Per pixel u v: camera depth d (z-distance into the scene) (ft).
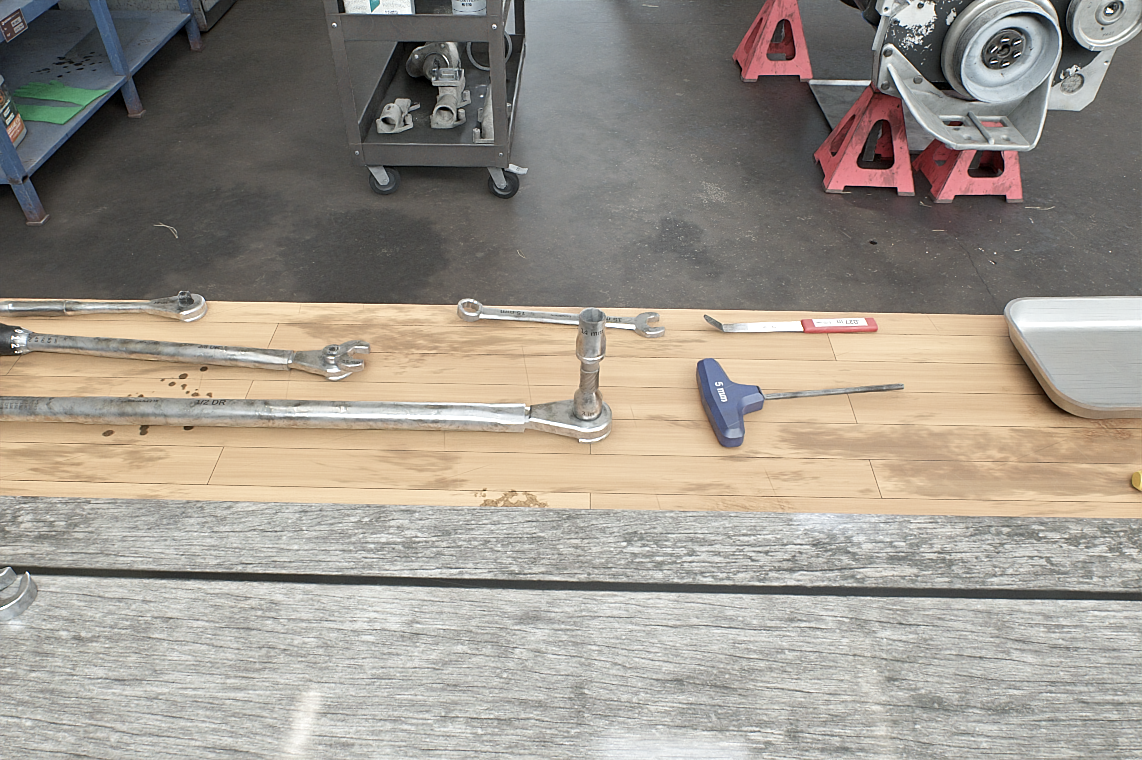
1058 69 7.420
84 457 2.145
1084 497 2.064
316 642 1.752
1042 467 2.138
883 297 7.385
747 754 1.582
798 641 1.760
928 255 7.887
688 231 8.168
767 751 1.586
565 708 1.648
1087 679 1.696
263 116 10.036
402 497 2.054
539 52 11.581
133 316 2.584
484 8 7.445
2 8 7.806
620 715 1.638
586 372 2.071
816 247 7.973
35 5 8.012
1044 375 2.237
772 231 8.179
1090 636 1.769
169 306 2.553
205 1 11.822
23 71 9.755
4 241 7.986
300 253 7.847
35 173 8.984
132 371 2.393
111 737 1.596
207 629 1.772
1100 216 8.445
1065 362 2.401
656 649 1.745
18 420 2.185
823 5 13.139
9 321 2.562
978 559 1.917
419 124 8.902
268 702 1.653
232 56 11.444
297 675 1.696
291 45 11.747
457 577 1.875
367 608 1.814
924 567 1.900
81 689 1.668
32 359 2.430
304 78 10.885
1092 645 1.753
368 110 8.747
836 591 1.852
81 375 2.379
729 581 1.871
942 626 1.787
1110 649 1.746
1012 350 2.486
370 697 1.662
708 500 2.053
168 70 11.081
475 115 9.071
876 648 1.748
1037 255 7.903
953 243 8.045
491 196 8.645
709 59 11.434
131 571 1.879
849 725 1.625
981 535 1.968
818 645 1.753
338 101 10.358
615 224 8.254
